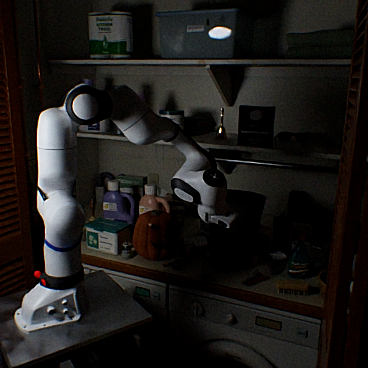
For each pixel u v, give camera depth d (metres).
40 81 1.979
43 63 2.031
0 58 1.537
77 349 1.138
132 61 1.859
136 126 1.159
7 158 1.607
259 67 2.008
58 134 1.116
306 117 1.990
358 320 0.886
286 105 2.015
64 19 2.131
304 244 1.584
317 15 1.869
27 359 1.065
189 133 2.052
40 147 1.130
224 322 1.580
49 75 2.078
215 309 1.583
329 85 1.915
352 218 0.844
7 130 1.603
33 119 2.013
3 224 1.634
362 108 0.789
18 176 1.661
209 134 2.097
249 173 2.172
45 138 1.116
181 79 2.209
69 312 1.237
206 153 1.309
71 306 1.235
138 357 1.711
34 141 2.036
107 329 1.197
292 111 2.010
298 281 1.496
